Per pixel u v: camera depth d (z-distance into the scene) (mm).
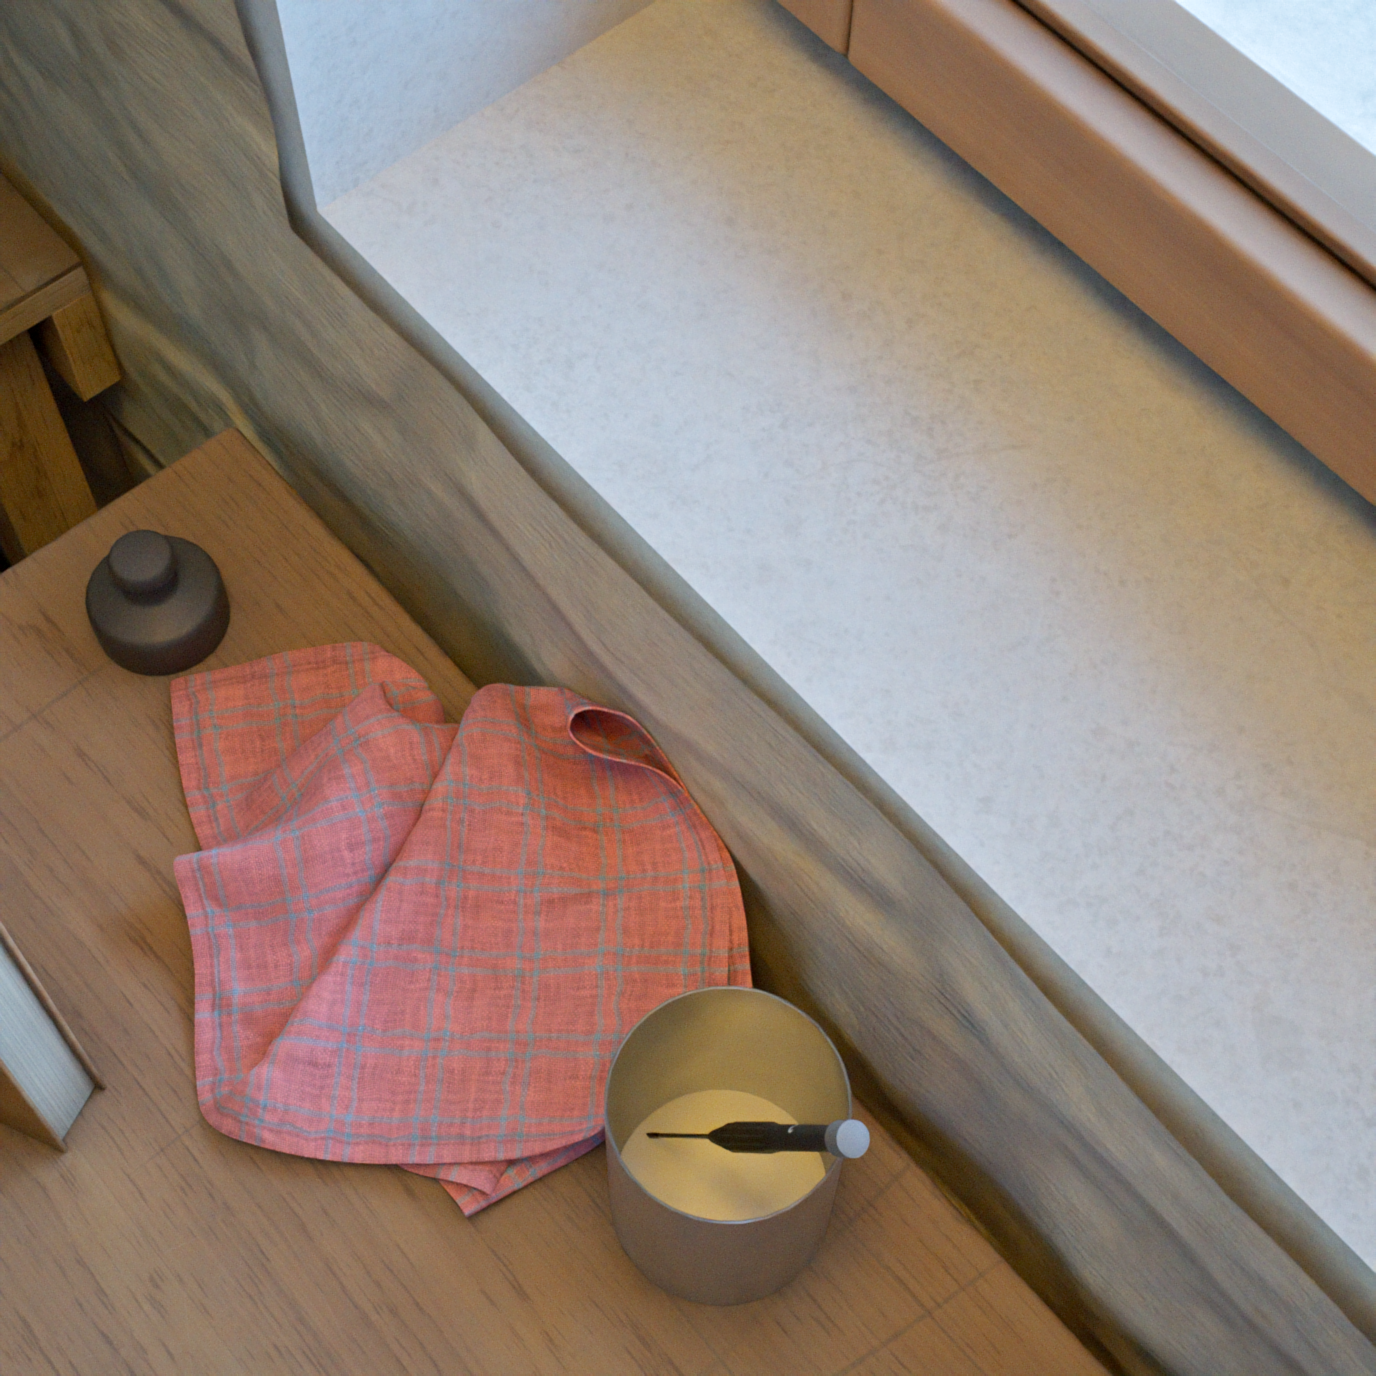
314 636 891
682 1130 793
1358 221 674
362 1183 789
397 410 826
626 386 763
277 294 860
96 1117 800
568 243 792
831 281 784
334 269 822
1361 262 669
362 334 802
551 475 769
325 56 745
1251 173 685
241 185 818
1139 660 714
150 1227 782
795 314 777
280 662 880
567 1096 787
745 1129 720
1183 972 665
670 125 817
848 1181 789
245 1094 784
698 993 717
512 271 786
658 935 806
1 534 1236
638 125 817
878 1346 763
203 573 877
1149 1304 757
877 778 698
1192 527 737
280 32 725
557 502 780
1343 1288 647
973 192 802
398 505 904
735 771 767
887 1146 795
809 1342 763
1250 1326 694
